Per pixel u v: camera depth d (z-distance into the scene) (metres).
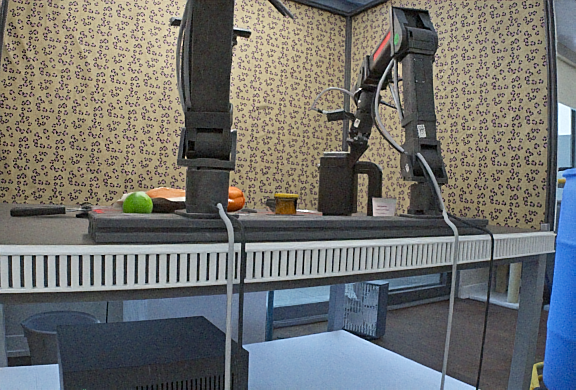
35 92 1.191
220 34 0.547
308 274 0.598
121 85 1.321
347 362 1.379
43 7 1.184
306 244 0.619
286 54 1.614
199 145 0.602
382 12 1.582
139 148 1.360
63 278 0.441
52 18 1.200
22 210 0.770
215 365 0.854
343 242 0.662
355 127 1.176
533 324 0.999
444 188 1.328
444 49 1.328
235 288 0.588
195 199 0.584
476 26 1.218
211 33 0.545
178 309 1.521
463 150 1.267
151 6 1.353
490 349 2.114
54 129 1.226
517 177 1.106
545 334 2.324
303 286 0.643
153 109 1.377
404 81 0.880
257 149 1.570
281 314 2.555
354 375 1.274
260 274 0.561
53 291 0.435
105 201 1.313
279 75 1.603
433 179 0.788
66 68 1.233
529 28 1.064
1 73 1.138
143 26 1.344
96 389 0.735
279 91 1.606
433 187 0.804
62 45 1.222
